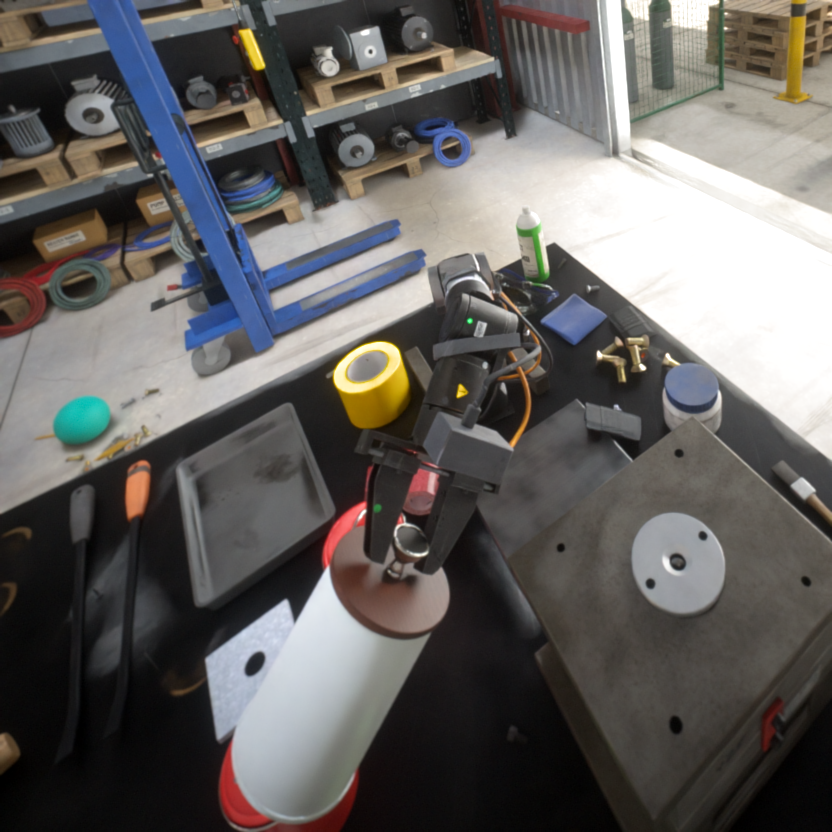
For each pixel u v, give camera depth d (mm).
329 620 465
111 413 2427
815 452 960
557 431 1016
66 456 2251
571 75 4297
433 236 3382
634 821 594
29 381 2668
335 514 964
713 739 487
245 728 475
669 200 3425
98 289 3176
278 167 4190
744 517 648
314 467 1008
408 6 3985
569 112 4575
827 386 2117
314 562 897
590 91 4196
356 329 2722
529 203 3594
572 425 1023
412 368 1191
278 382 1254
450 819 629
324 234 3555
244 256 2664
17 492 2128
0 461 2267
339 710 453
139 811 665
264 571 876
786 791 618
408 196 3875
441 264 837
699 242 3012
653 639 555
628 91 4864
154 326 2929
